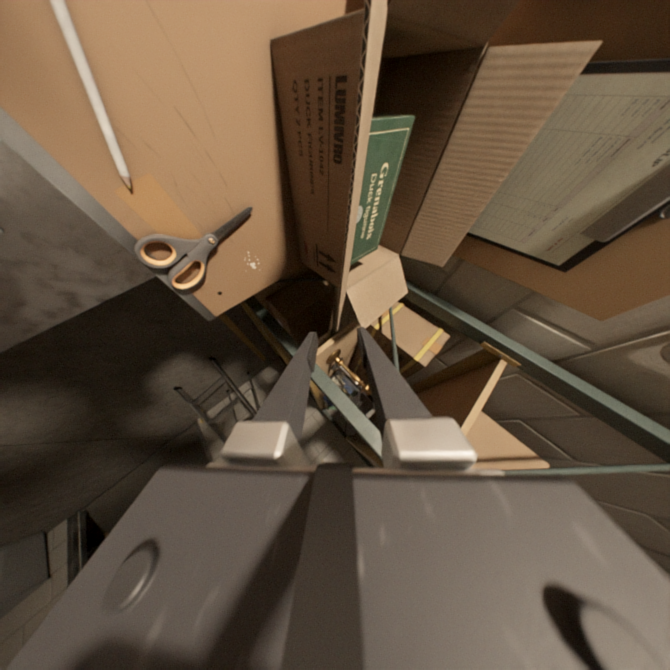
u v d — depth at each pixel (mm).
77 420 1084
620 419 369
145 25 134
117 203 184
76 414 1056
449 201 316
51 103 130
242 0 154
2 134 125
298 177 268
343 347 688
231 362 1804
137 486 2112
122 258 302
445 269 532
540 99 202
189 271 278
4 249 219
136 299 895
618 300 296
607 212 244
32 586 1276
